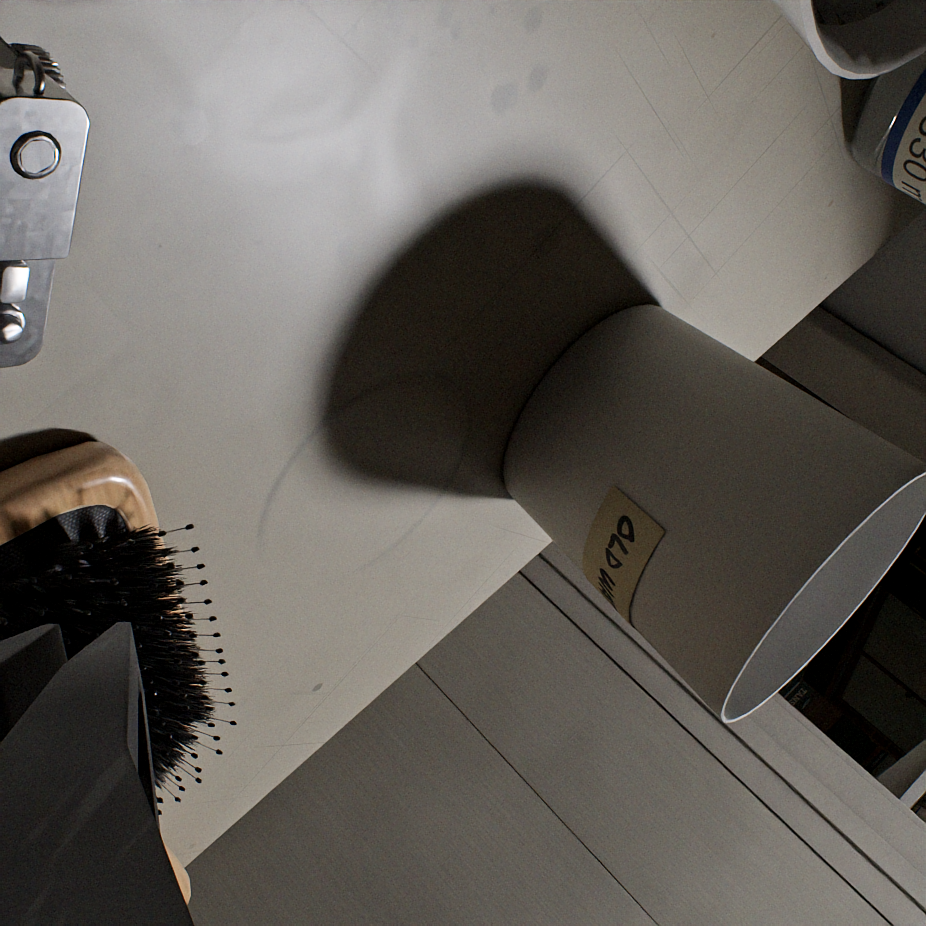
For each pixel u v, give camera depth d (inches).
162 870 2.39
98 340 8.56
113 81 7.29
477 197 10.75
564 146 11.22
